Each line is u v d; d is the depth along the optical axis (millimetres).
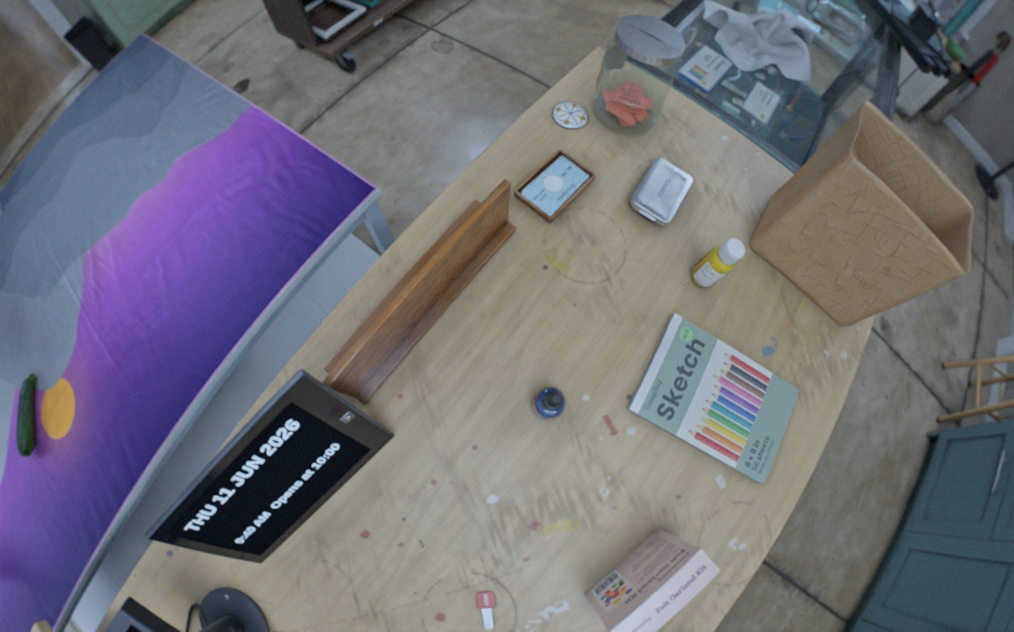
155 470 691
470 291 556
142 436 669
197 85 911
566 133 624
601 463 496
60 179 852
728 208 590
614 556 464
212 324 729
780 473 484
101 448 659
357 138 1724
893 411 1374
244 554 416
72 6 1653
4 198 854
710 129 632
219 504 358
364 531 475
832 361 524
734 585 446
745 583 446
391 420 512
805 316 543
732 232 579
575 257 568
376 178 1664
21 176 872
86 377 699
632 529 473
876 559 1206
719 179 604
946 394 1380
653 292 554
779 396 503
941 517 1000
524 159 611
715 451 486
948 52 1306
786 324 540
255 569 458
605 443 502
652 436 503
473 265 552
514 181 600
